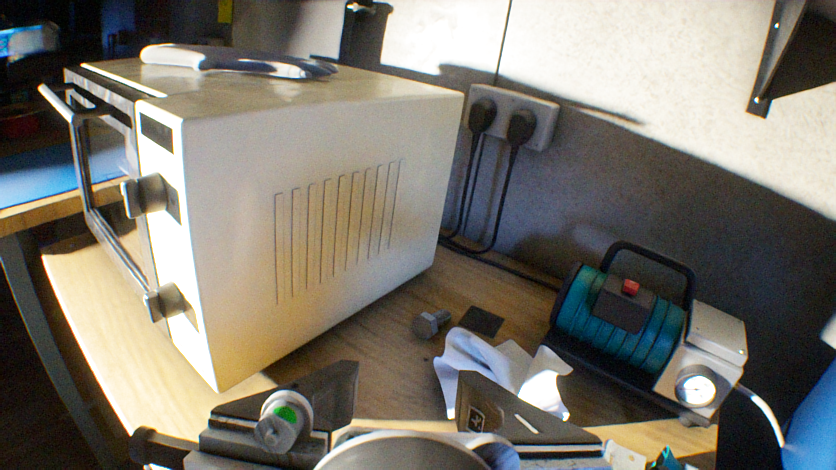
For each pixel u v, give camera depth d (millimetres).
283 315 383
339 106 339
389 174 435
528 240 685
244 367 363
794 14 286
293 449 113
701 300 538
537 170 639
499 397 166
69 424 1017
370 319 512
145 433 110
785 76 389
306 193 349
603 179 580
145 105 265
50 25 3412
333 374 177
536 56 581
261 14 806
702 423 388
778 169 428
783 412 487
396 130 417
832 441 267
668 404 410
